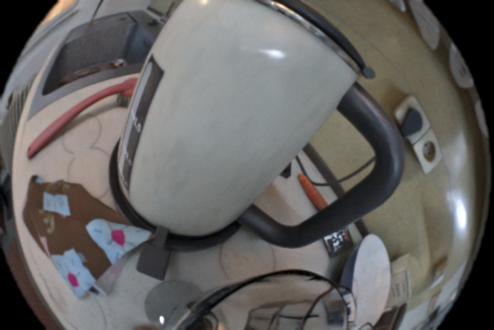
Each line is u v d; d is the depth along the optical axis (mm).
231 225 216
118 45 466
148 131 96
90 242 128
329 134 366
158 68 74
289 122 84
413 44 122
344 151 356
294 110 78
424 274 216
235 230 209
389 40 175
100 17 377
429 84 146
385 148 82
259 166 106
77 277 96
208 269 191
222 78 67
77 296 80
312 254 274
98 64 462
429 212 226
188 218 140
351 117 90
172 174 107
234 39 56
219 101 74
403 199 282
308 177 360
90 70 406
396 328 98
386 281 251
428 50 82
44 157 127
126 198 158
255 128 83
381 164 89
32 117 110
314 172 395
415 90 189
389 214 315
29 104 95
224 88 70
